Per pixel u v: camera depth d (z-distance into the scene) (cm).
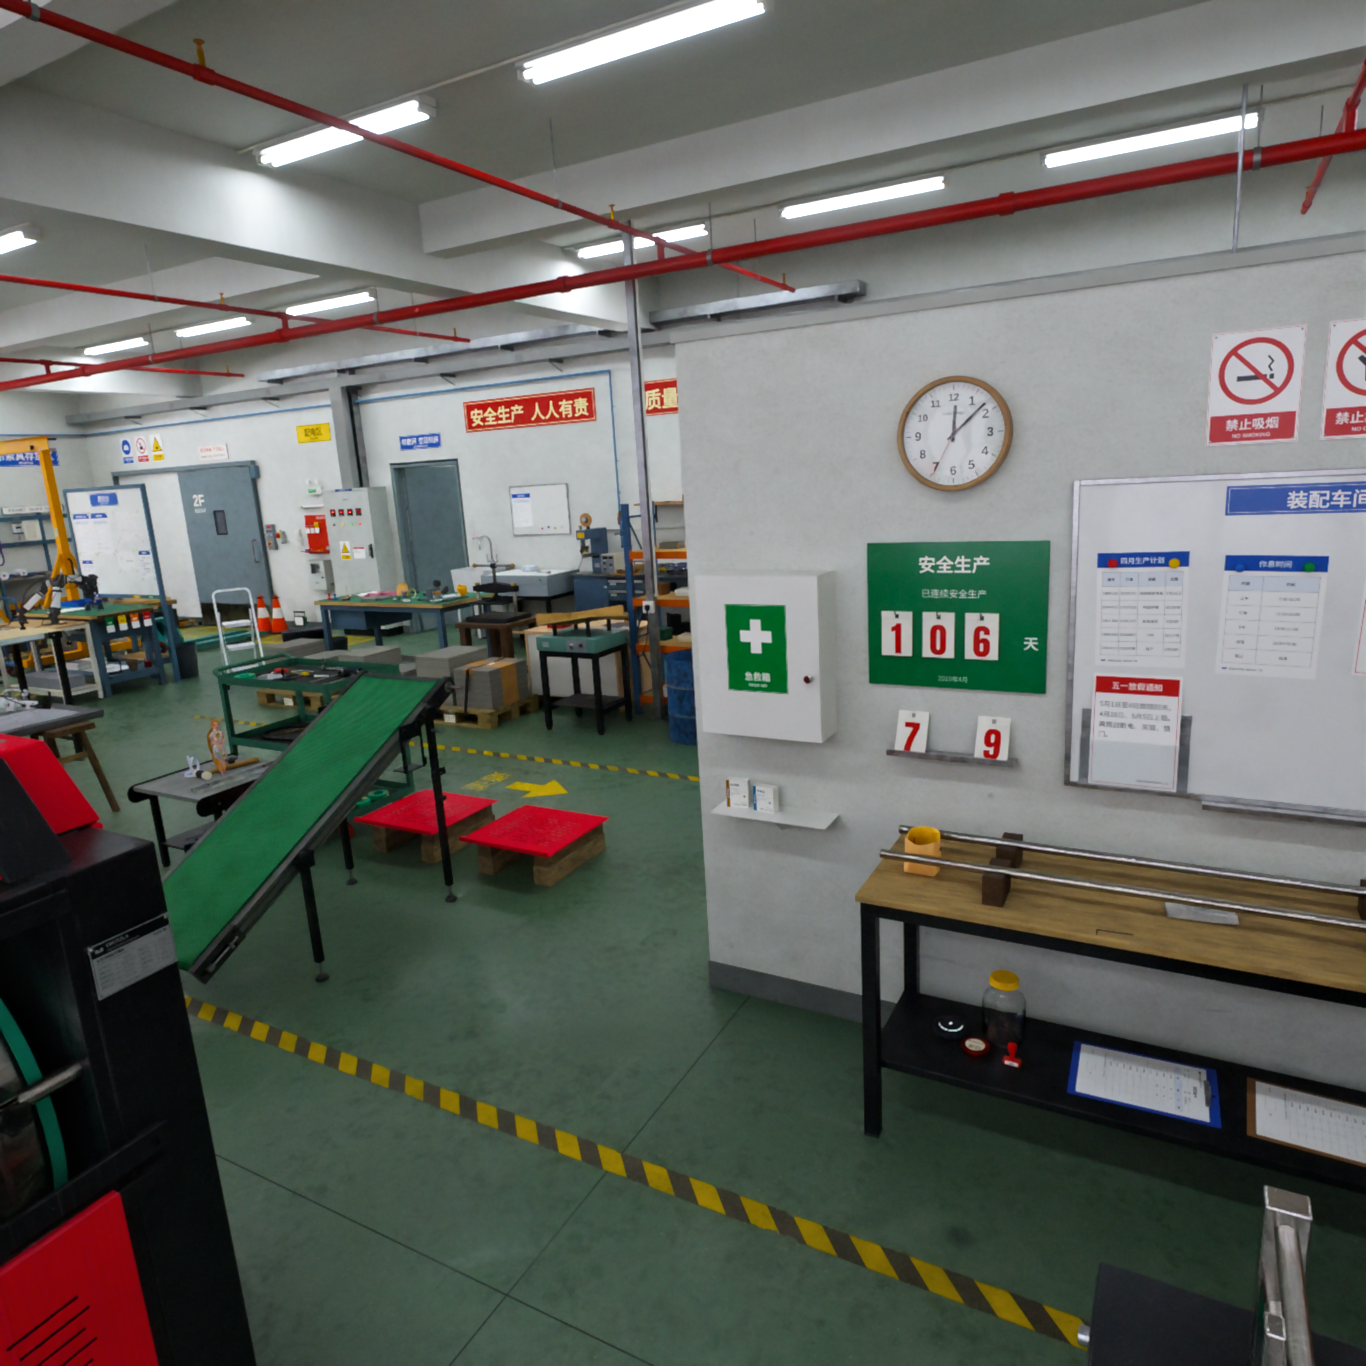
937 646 262.0
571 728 678.4
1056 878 223.4
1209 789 236.9
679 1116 264.5
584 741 643.3
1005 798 264.5
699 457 287.3
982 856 255.5
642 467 646.7
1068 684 247.5
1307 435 212.2
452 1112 271.8
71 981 141.3
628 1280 211.8
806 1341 194.5
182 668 949.3
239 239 507.3
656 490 945.8
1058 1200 227.2
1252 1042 246.9
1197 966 201.6
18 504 1324.2
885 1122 257.3
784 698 275.4
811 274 822.4
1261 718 227.8
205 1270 164.0
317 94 438.9
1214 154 612.5
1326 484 211.2
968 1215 224.3
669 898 399.7
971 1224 221.6
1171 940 206.9
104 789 549.0
